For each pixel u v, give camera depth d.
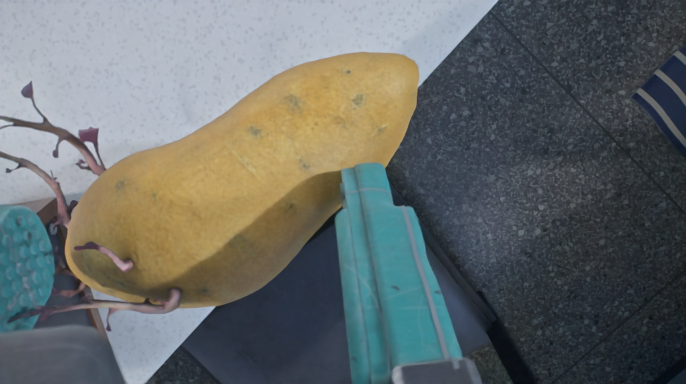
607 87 1.173
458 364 0.082
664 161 1.233
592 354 1.392
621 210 1.267
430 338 0.088
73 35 0.233
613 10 1.122
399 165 1.210
